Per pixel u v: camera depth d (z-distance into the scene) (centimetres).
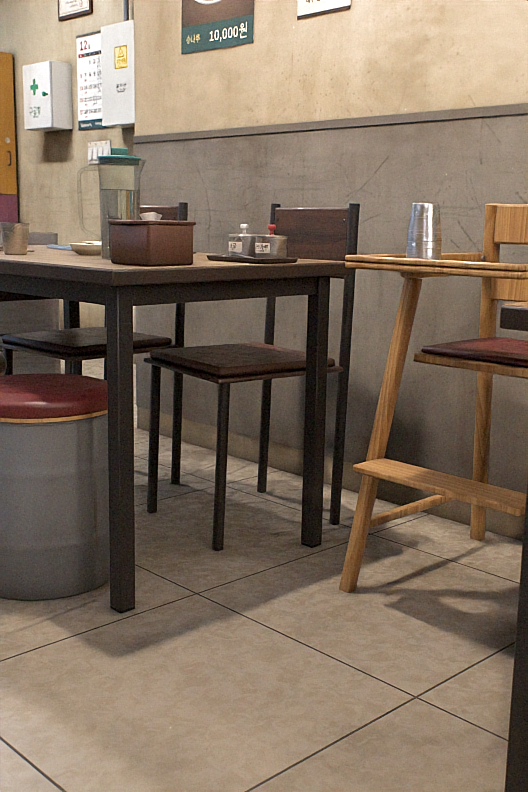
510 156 231.0
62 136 544.2
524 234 209.1
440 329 252.4
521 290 211.6
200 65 310.6
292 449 300.5
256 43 290.5
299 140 281.8
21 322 369.6
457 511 256.0
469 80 237.2
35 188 572.9
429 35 244.3
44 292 201.4
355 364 276.1
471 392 247.6
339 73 267.8
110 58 480.6
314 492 231.5
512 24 226.8
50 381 208.0
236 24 295.5
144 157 338.0
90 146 523.3
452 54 240.0
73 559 200.5
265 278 203.6
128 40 467.9
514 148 230.0
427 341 256.1
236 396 316.9
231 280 197.0
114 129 506.5
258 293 208.7
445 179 245.6
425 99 247.5
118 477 188.1
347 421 281.2
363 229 267.8
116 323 182.1
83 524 200.7
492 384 229.3
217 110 307.1
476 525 241.0
